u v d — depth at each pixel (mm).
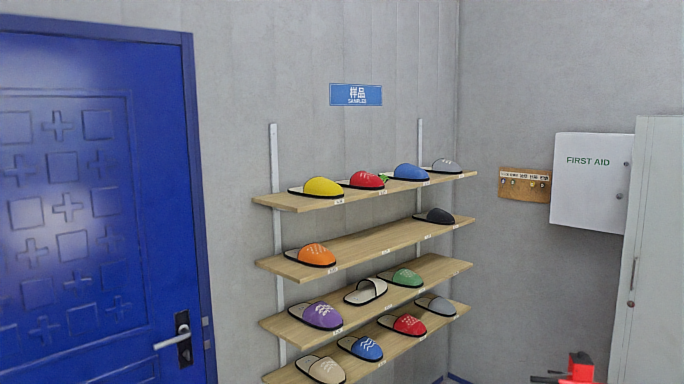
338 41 1933
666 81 1898
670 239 1634
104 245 1337
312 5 1808
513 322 2591
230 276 1684
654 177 1647
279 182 1798
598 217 2042
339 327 1706
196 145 1511
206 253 1586
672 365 1678
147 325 1458
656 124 1619
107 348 1376
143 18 1348
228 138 1609
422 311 2424
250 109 1660
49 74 1181
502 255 2587
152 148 1407
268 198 1662
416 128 2411
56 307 1260
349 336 2133
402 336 2156
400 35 2225
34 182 1187
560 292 2366
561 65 2209
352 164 2088
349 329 2213
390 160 2285
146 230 1424
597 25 2065
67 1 1198
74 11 1213
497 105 2486
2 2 1095
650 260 1692
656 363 1719
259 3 1632
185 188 1503
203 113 1528
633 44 1969
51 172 1209
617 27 2006
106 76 1285
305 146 1871
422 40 2359
